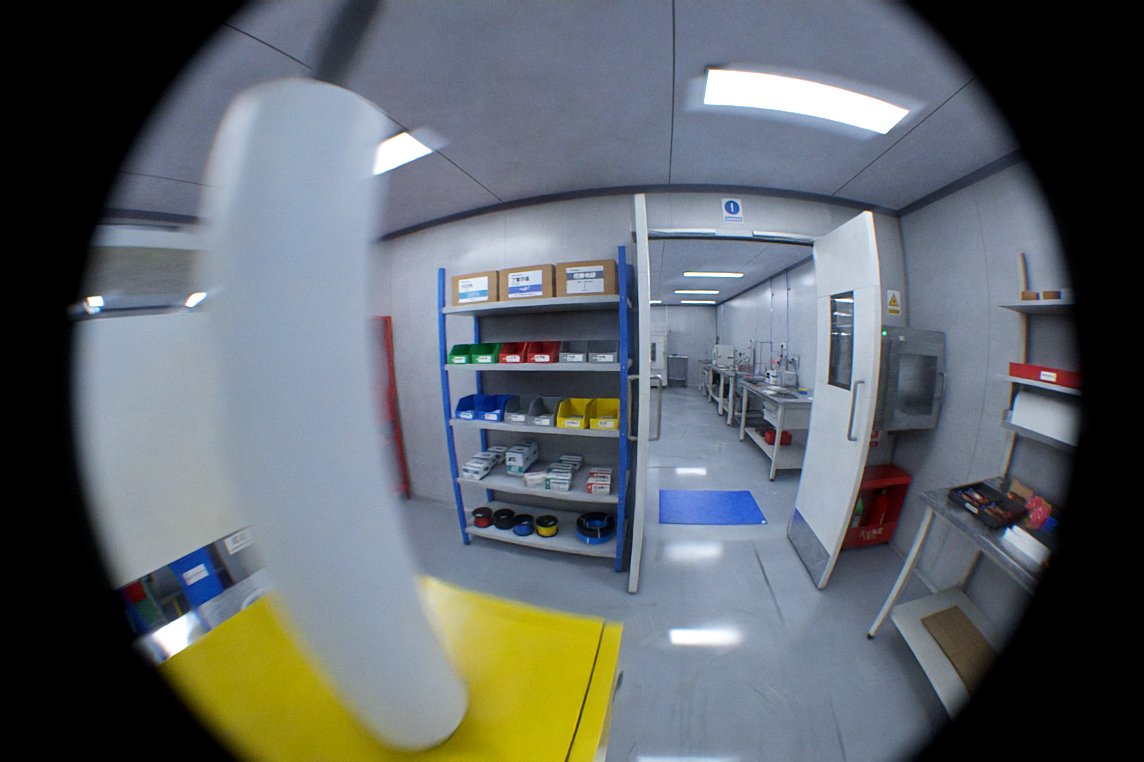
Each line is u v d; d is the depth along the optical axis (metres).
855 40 0.338
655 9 0.481
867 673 0.637
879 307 1.032
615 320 1.986
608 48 0.670
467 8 0.453
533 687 0.207
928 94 0.350
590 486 1.747
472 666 0.225
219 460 0.075
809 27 0.379
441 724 0.127
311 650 0.091
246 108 0.052
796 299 3.414
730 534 2.021
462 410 1.984
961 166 0.562
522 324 2.142
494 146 1.281
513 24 0.547
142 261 0.119
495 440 2.332
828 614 1.077
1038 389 0.392
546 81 0.843
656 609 1.412
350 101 0.080
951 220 0.839
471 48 0.626
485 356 1.773
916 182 0.904
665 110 1.001
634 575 1.531
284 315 0.082
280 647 0.171
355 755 0.097
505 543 2.064
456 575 1.680
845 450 1.294
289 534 0.084
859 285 1.141
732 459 3.439
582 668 0.231
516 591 1.584
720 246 2.990
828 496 1.407
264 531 0.080
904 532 1.296
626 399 1.586
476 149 1.287
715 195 1.697
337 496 0.101
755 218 1.657
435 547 1.945
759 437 3.559
